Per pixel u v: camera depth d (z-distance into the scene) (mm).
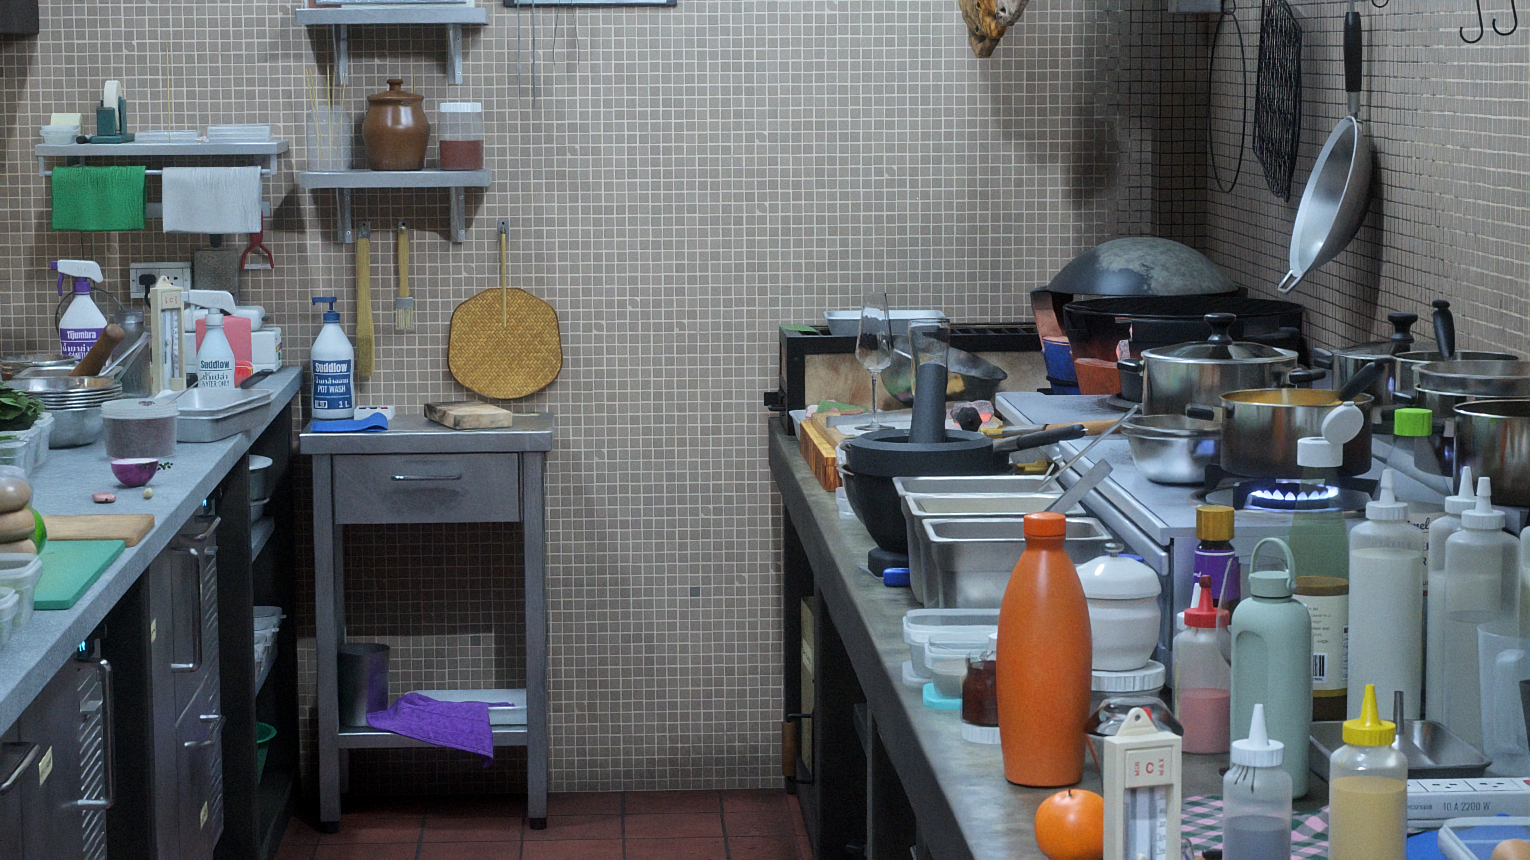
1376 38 5029
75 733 3940
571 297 6489
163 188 6204
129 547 4136
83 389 5113
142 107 6399
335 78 6407
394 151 6271
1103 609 3468
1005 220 6515
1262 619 3184
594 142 6453
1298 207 5603
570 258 6479
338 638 6471
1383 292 5006
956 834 3147
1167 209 6443
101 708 4236
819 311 6518
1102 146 6505
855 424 5681
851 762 5573
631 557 6561
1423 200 4757
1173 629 3685
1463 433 3687
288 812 6359
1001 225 6515
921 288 6523
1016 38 6470
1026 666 3253
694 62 6443
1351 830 2776
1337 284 5316
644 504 6549
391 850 6146
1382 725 2787
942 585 3947
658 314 6502
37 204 6412
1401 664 3481
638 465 6538
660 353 6512
